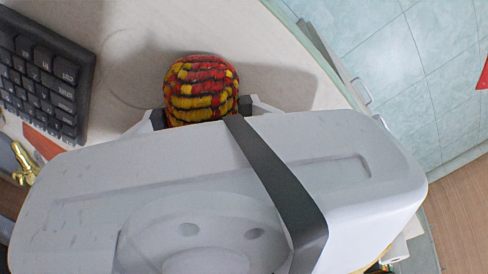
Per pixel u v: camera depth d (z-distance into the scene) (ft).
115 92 0.502
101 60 0.416
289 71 0.476
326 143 0.290
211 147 0.282
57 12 0.285
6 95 0.362
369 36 2.423
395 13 2.076
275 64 0.462
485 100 2.818
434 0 1.762
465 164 4.148
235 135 0.276
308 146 0.285
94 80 0.460
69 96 0.421
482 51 2.065
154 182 0.237
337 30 2.425
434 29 2.092
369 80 3.008
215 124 0.322
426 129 3.738
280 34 0.403
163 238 0.167
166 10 0.348
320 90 0.515
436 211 4.514
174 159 0.265
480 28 1.786
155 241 0.168
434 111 3.322
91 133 0.625
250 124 0.321
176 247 0.181
